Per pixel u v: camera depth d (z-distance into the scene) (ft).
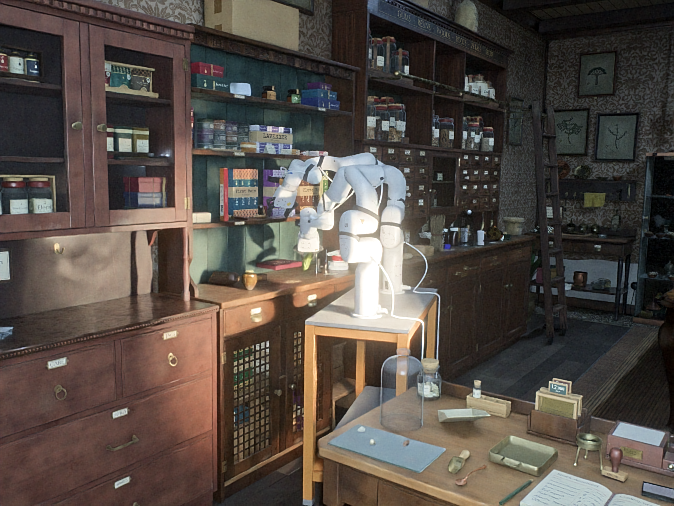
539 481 4.106
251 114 9.908
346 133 11.208
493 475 4.177
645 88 19.715
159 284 8.732
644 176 19.977
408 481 4.120
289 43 9.496
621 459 4.132
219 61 9.259
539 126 16.228
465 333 13.485
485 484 4.053
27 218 6.247
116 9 6.740
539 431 4.818
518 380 13.690
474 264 13.516
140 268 8.417
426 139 13.409
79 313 7.258
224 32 8.315
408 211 12.712
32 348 5.903
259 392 8.853
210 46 8.274
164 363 7.261
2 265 6.868
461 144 14.620
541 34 20.673
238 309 8.300
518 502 3.836
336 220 11.522
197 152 8.262
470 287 13.532
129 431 6.942
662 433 4.474
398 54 12.532
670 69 19.209
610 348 16.330
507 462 4.286
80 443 6.451
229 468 8.444
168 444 7.421
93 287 7.859
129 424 6.934
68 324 6.735
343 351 11.461
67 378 6.264
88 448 6.534
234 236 9.844
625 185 20.240
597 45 20.456
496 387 13.195
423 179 13.302
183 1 8.709
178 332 7.392
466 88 14.860
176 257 8.455
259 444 8.952
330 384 10.245
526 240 15.923
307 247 9.264
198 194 9.159
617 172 20.442
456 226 16.557
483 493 3.937
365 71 11.076
